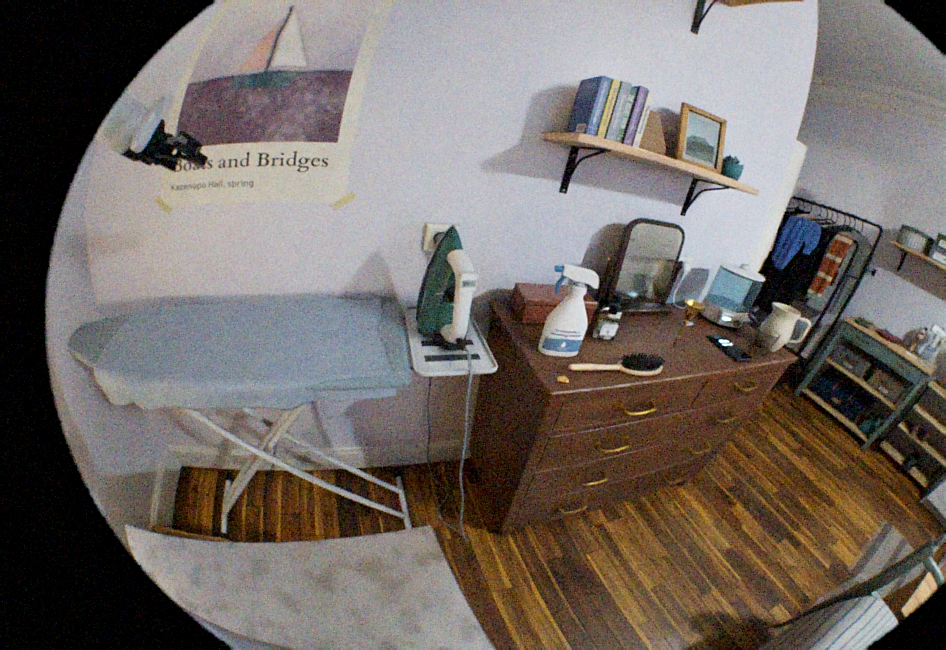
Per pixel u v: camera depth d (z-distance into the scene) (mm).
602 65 732
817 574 953
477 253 937
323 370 565
